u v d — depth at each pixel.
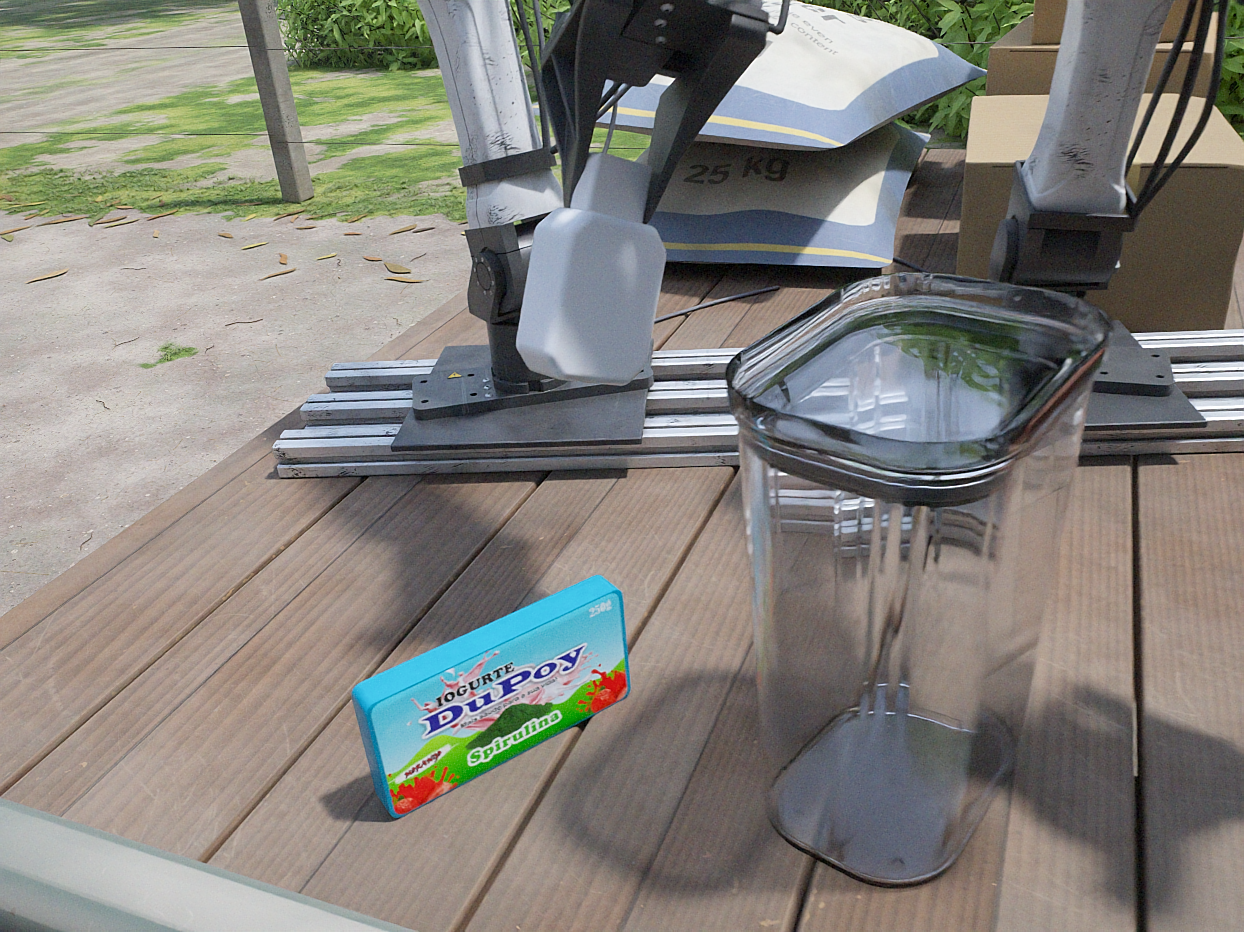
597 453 0.853
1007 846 0.510
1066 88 0.695
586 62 0.529
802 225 1.194
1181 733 0.566
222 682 0.657
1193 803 0.525
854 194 1.231
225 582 0.752
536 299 0.568
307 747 0.611
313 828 0.549
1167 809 0.523
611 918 0.490
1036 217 0.750
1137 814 0.548
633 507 0.801
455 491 0.841
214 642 0.693
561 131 0.587
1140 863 0.514
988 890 0.490
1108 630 0.642
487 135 0.786
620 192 0.576
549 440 0.827
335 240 4.041
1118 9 0.642
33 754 0.613
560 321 0.560
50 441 2.689
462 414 0.876
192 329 3.314
